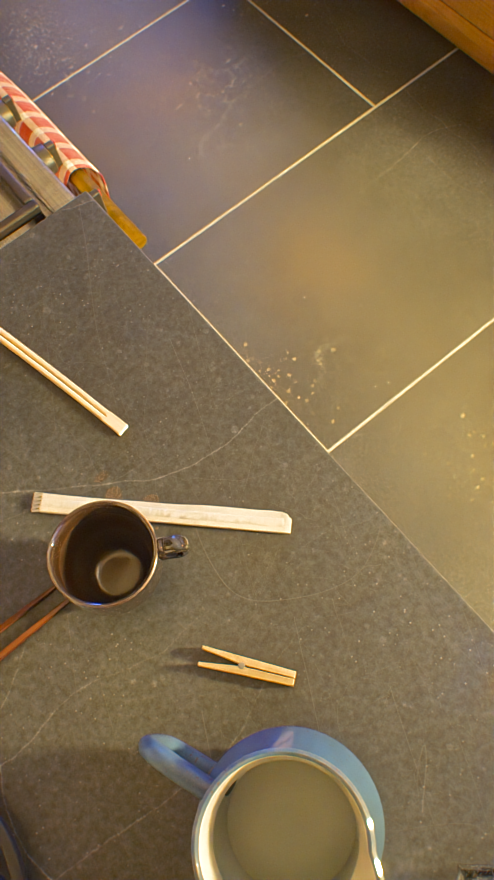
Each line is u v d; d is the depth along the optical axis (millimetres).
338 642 598
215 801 430
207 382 684
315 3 2052
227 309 1753
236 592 618
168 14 2080
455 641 591
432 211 1799
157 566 558
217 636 607
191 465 658
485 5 1732
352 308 1728
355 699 583
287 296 1752
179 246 1823
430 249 1765
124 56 2041
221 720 585
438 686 581
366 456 1605
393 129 1890
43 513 654
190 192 1873
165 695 595
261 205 1843
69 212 760
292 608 610
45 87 2025
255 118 1935
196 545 634
